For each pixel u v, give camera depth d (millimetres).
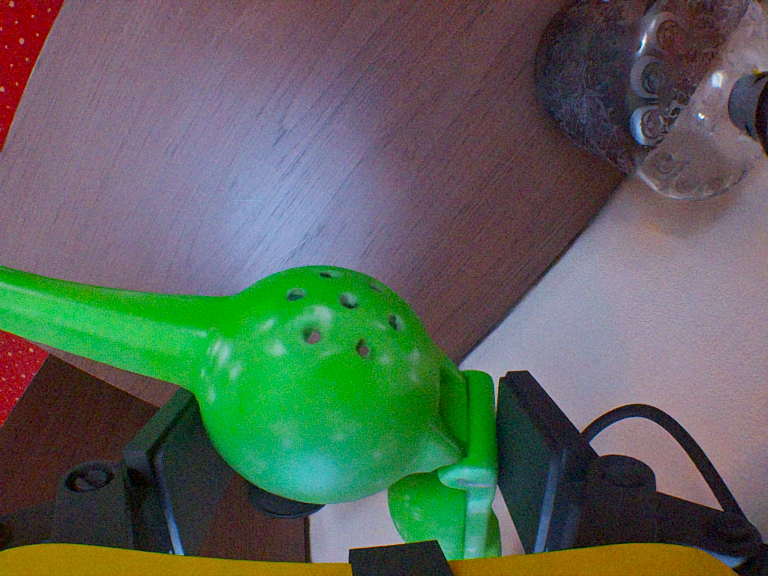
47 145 262
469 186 317
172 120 269
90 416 393
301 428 83
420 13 256
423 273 347
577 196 330
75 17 227
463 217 328
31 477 307
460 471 104
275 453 84
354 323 90
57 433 354
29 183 272
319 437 83
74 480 71
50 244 296
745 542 52
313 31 254
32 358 966
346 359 86
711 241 249
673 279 263
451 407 116
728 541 53
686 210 276
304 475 86
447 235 334
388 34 260
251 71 261
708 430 199
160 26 239
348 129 287
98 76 247
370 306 95
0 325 105
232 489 441
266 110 274
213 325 98
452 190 317
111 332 99
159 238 306
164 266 317
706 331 227
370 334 91
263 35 252
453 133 296
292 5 245
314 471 85
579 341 308
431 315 367
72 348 104
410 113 286
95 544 54
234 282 331
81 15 227
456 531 118
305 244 323
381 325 93
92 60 242
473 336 384
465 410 116
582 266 341
